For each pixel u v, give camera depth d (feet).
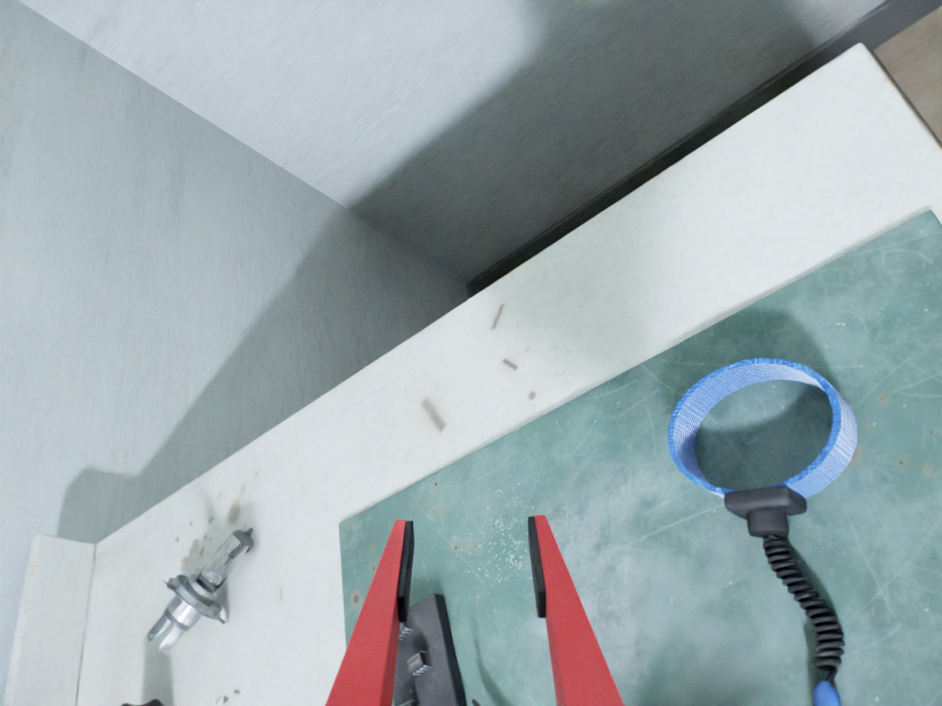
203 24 3.417
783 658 0.938
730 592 1.007
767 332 1.103
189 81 3.636
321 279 3.926
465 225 4.717
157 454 2.683
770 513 0.953
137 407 2.711
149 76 3.583
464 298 5.058
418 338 1.617
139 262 3.038
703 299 1.201
